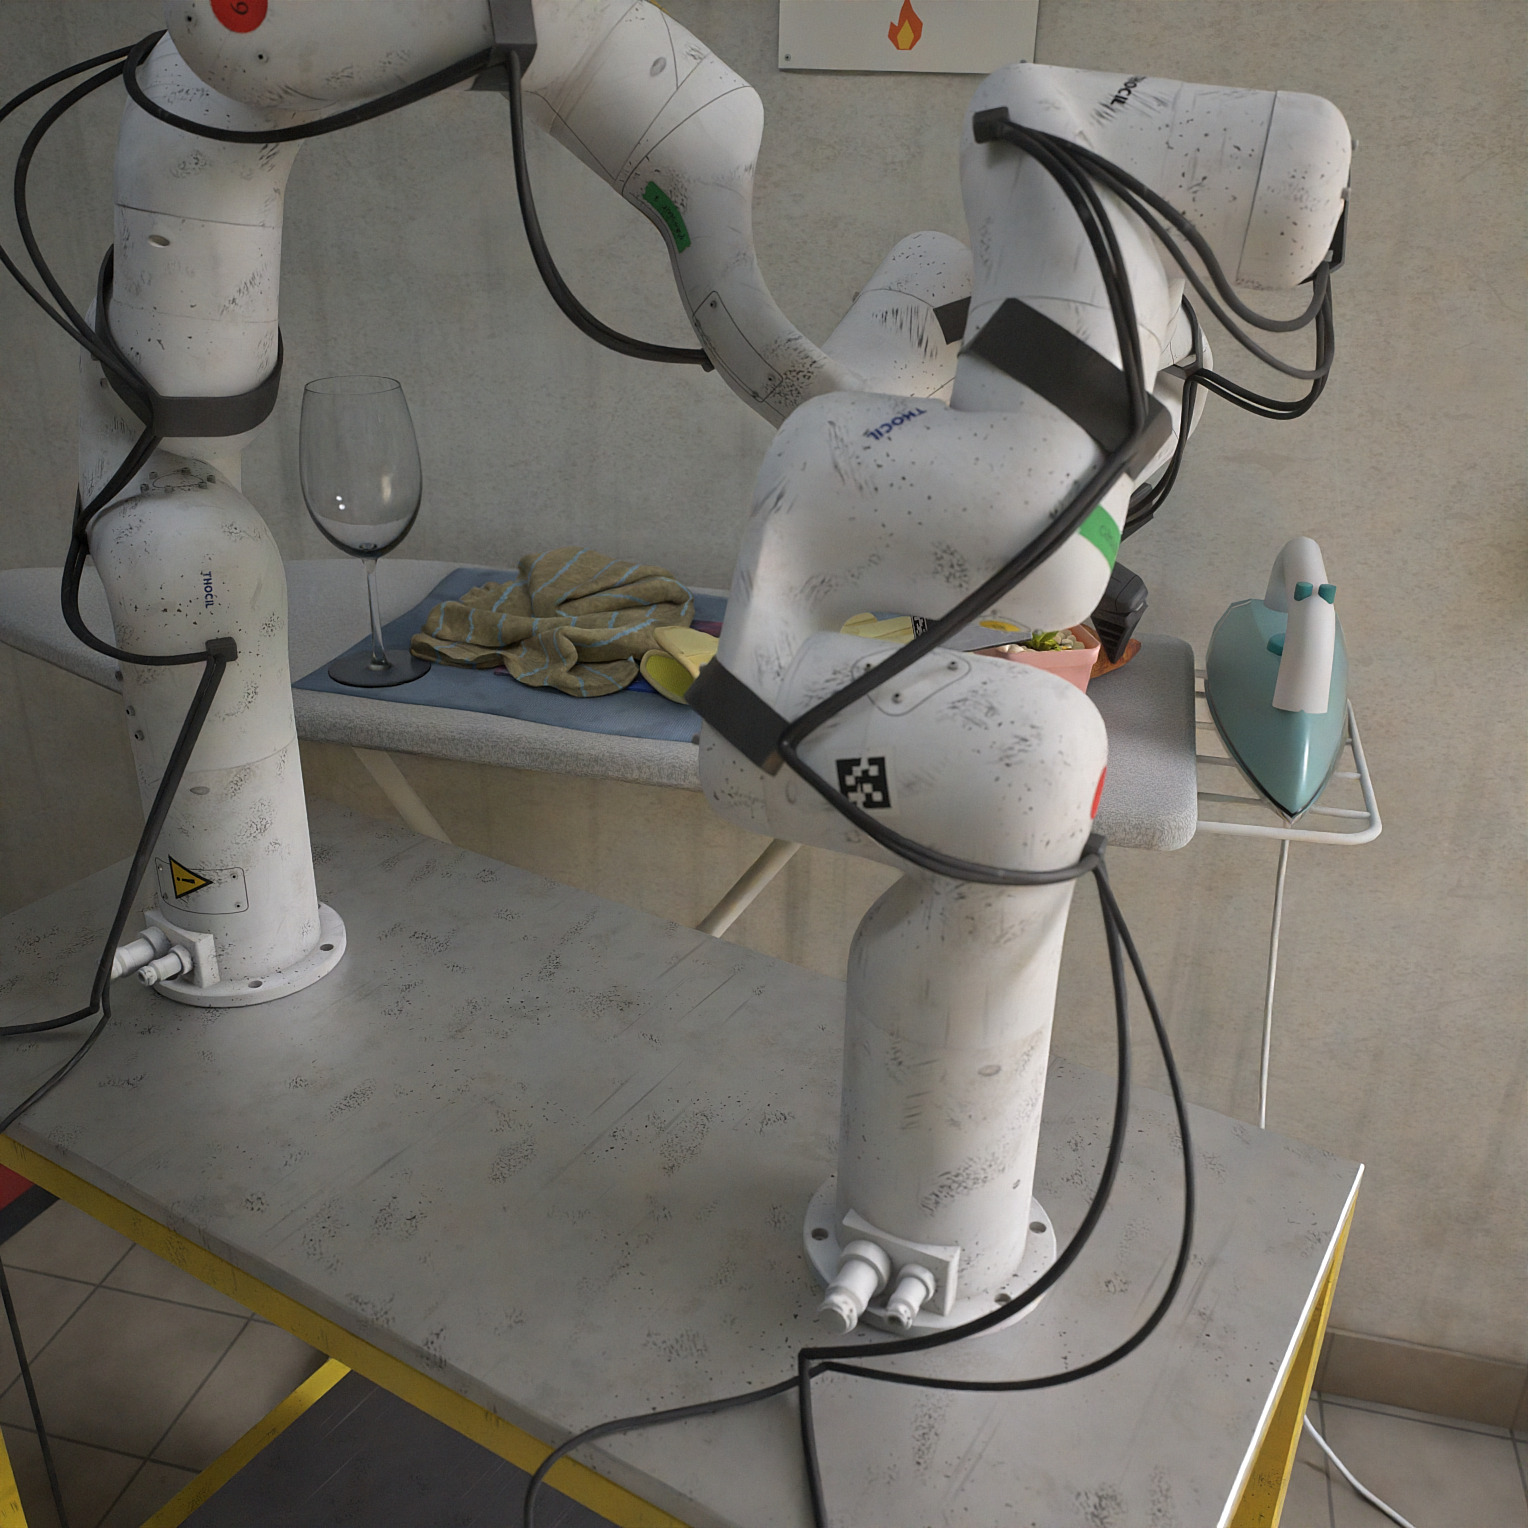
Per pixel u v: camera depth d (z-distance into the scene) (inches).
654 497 57.65
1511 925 56.46
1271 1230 30.89
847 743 24.58
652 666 48.32
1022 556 24.11
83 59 55.97
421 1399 28.38
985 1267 28.34
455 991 37.99
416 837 45.19
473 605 51.97
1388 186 47.48
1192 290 50.09
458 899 42.01
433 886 42.62
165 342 31.49
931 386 31.29
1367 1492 62.11
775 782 25.20
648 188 30.72
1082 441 24.46
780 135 51.19
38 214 58.97
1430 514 51.18
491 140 53.59
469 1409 27.61
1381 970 58.47
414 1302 28.68
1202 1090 62.60
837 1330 27.12
